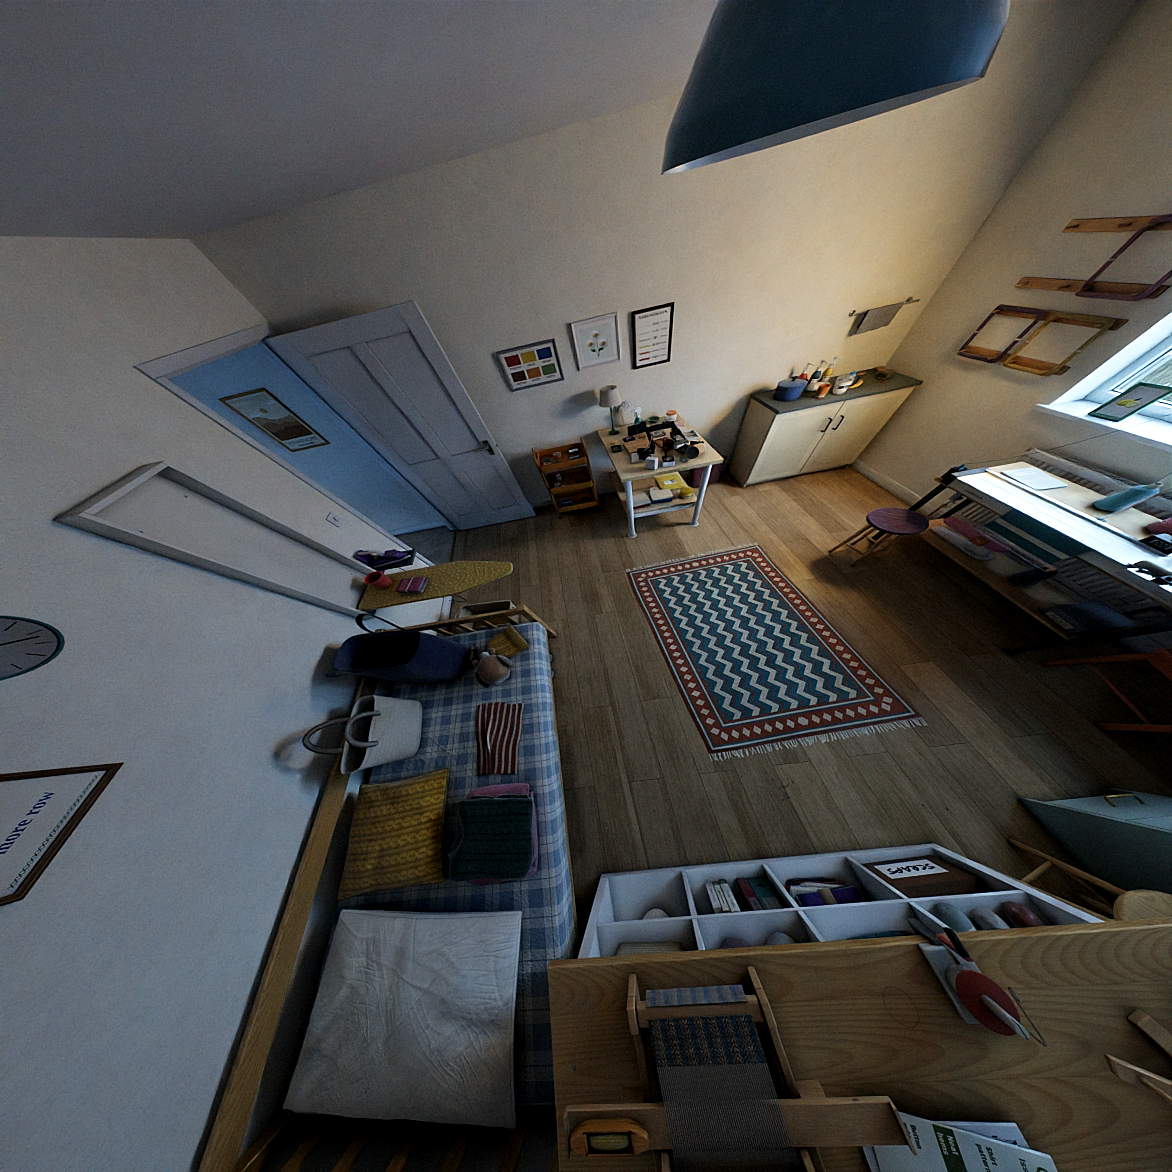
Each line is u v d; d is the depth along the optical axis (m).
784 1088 0.600
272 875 1.006
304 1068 0.842
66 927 0.661
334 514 1.674
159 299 1.173
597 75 0.853
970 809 1.286
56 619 0.758
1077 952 0.639
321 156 0.892
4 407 0.774
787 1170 0.528
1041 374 1.556
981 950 0.661
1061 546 1.274
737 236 1.555
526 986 0.917
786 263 1.677
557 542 2.847
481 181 1.303
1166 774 1.253
